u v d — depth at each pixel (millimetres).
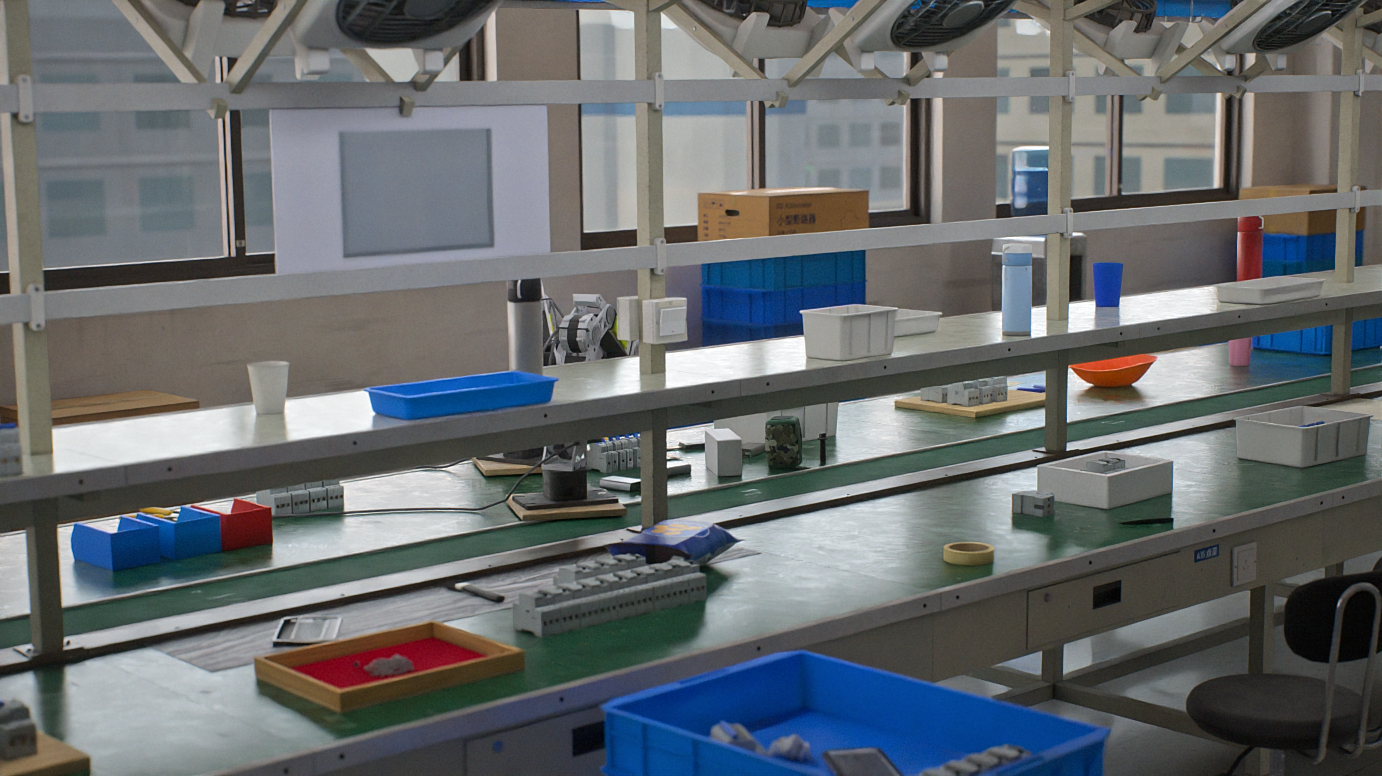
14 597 3794
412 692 3144
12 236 3279
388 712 3063
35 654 3344
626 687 3259
